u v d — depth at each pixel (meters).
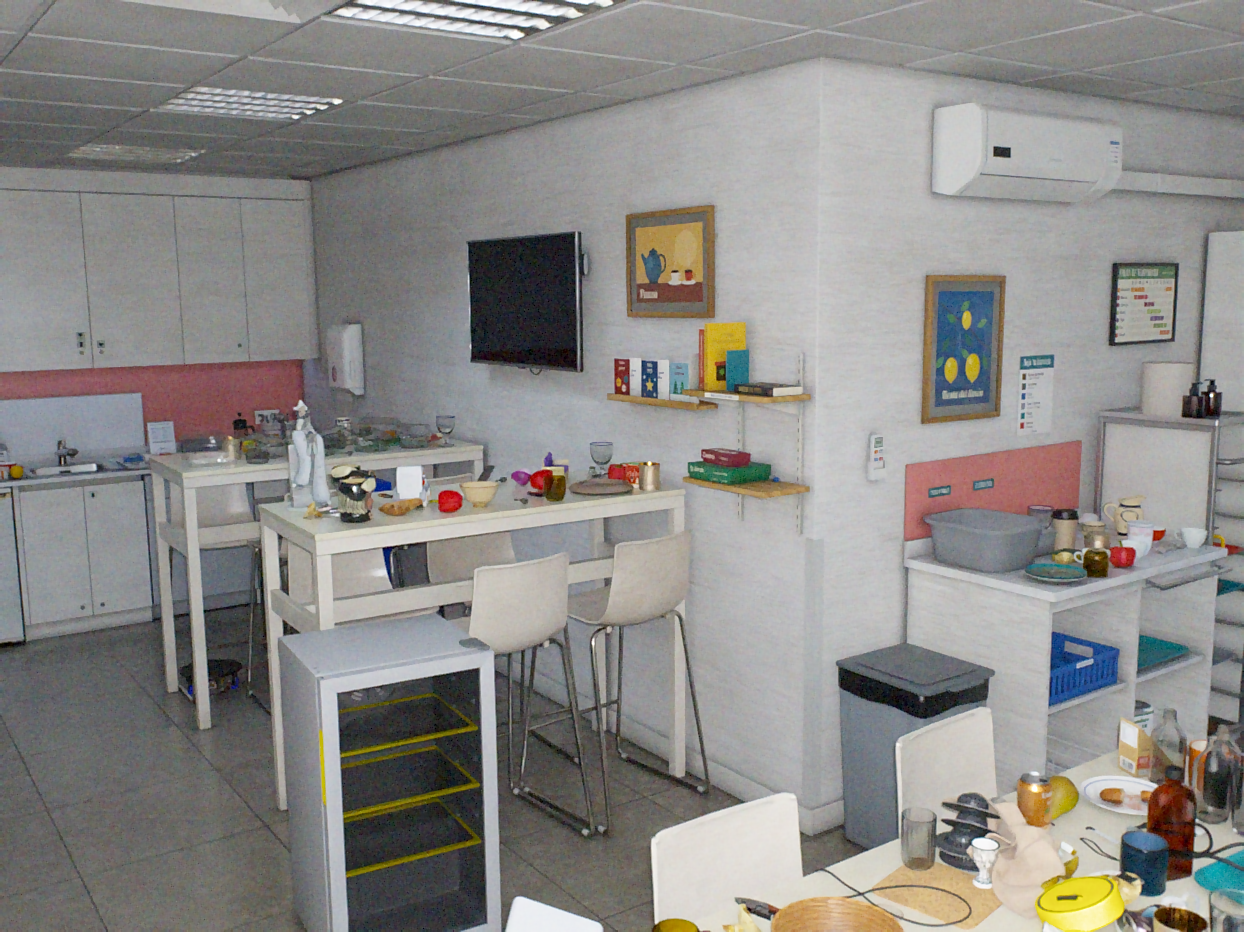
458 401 5.779
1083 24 3.183
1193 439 4.247
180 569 6.651
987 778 2.872
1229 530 4.496
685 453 4.316
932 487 4.097
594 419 4.794
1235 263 4.845
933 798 2.778
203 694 4.946
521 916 2.087
